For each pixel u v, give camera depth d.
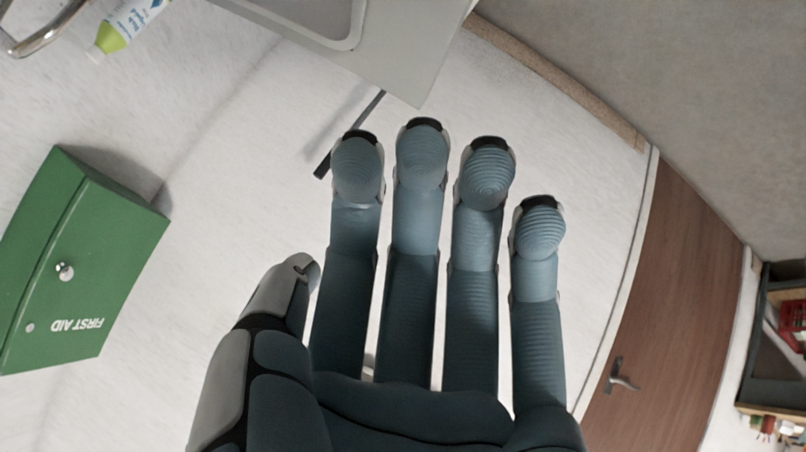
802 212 0.903
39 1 0.290
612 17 0.925
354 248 0.101
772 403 0.878
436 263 0.108
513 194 1.089
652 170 1.232
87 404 0.699
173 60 0.679
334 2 0.460
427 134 0.077
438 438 0.064
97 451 0.667
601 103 1.258
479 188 0.075
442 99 1.125
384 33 0.393
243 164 0.960
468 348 0.088
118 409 0.722
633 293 1.097
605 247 1.113
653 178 1.225
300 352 0.066
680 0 0.719
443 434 0.064
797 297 1.055
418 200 0.096
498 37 1.231
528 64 1.225
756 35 0.617
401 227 0.102
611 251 1.115
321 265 0.936
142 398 0.749
